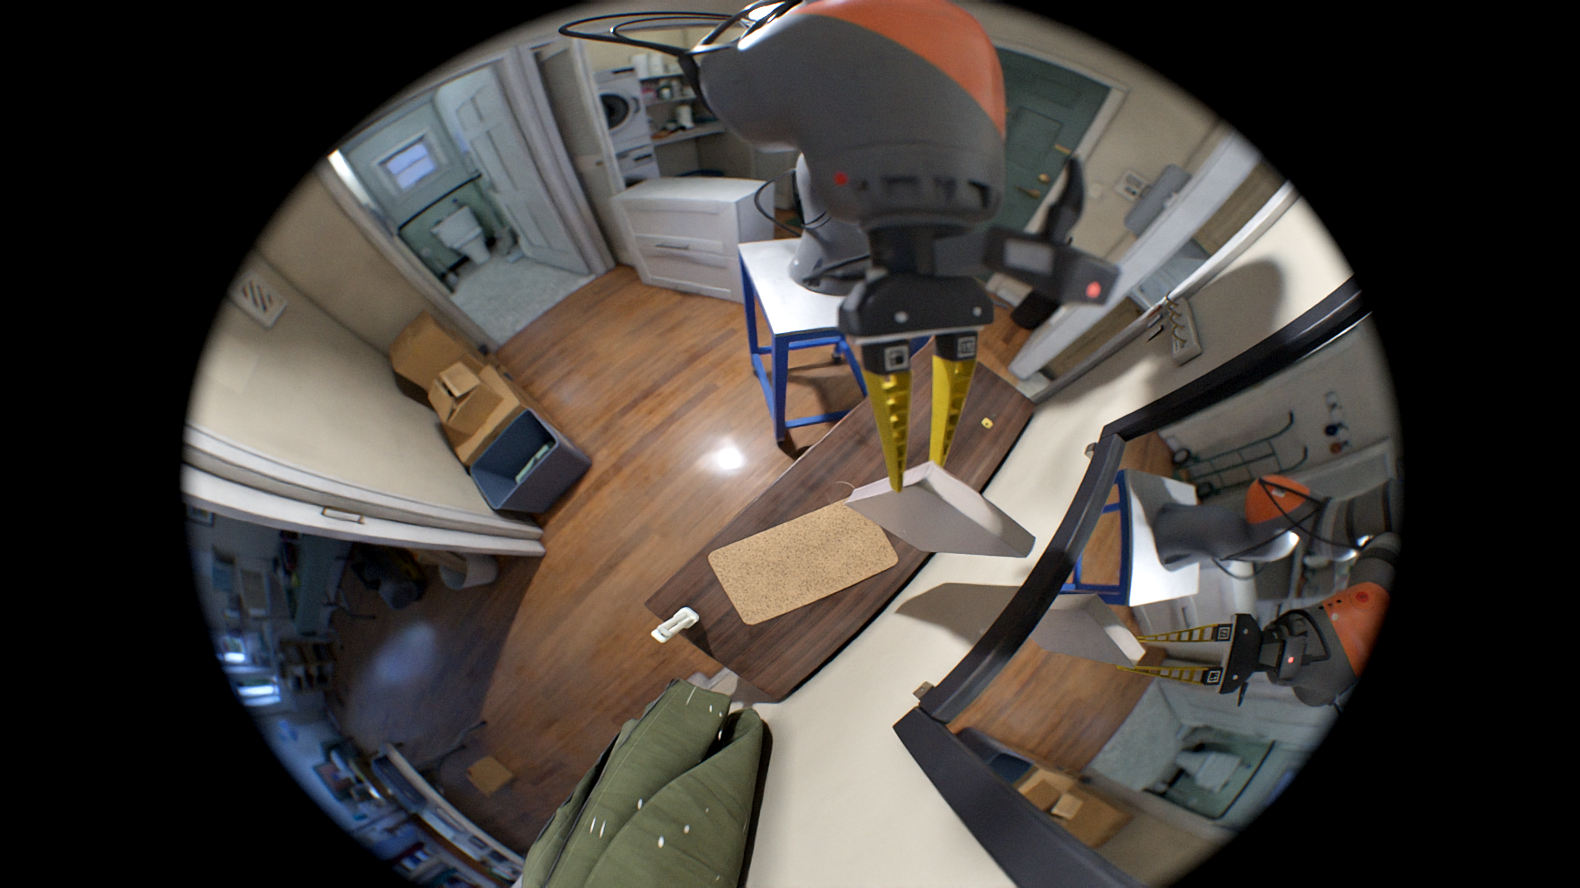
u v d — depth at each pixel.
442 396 0.897
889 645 0.442
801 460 0.638
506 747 0.953
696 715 0.358
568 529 1.347
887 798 0.161
